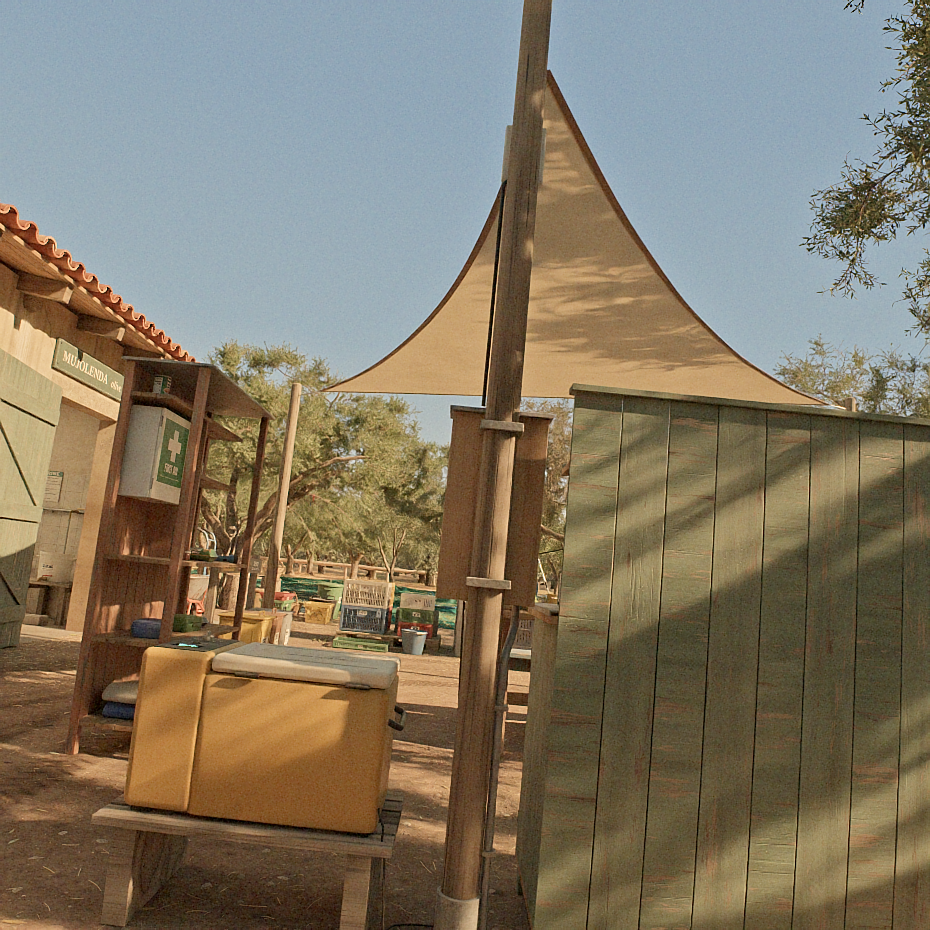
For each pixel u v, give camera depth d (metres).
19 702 3.821
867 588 1.806
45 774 2.725
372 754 1.784
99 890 1.861
